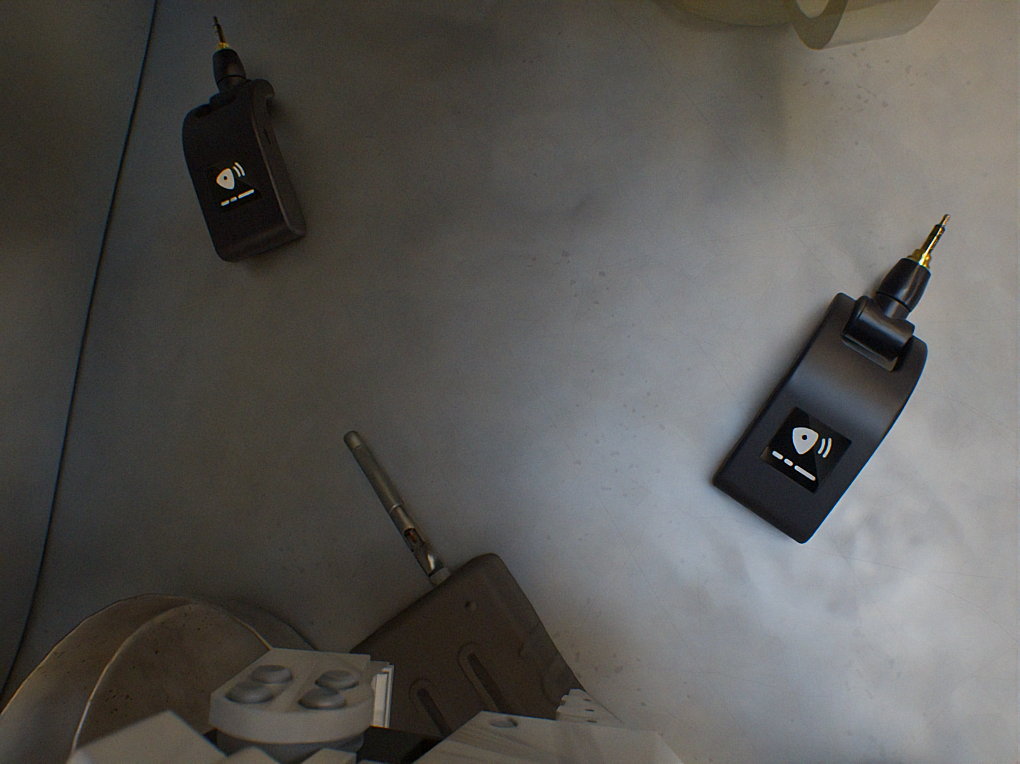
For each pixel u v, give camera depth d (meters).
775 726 0.192
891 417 0.177
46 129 0.240
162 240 0.263
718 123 0.228
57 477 0.252
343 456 0.232
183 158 0.268
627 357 0.220
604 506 0.213
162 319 0.256
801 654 0.195
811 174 0.219
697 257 0.221
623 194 0.230
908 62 0.219
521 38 0.248
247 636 0.225
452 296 0.235
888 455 0.200
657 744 0.091
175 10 0.284
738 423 0.210
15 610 0.239
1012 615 0.185
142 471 0.246
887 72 0.220
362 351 0.238
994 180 0.207
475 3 0.255
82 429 0.255
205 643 0.228
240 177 0.234
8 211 0.228
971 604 0.188
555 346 0.225
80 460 0.253
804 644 0.195
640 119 0.234
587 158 0.235
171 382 0.250
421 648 0.195
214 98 0.254
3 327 0.228
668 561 0.206
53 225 0.244
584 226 0.230
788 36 0.229
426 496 0.224
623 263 0.226
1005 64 0.213
